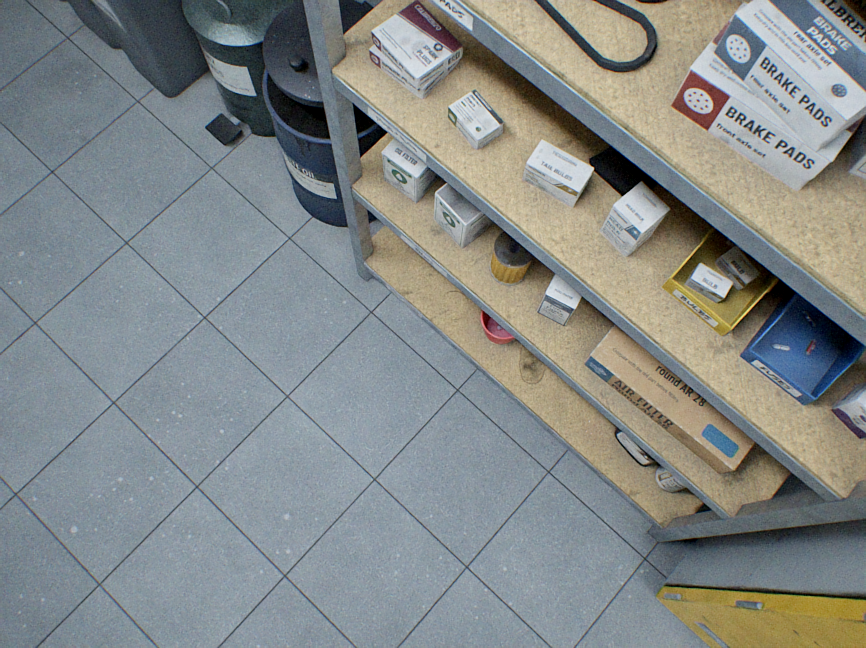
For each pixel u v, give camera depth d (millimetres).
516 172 1150
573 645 1821
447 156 1153
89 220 2091
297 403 1966
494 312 1496
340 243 2097
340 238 2101
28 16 2272
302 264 2075
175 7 1948
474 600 1842
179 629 1801
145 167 2143
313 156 1766
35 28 2261
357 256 1929
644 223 1039
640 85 781
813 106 661
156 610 1811
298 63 1565
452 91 1186
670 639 1832
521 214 1130
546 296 1396
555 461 1945
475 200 1164
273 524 1877
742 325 1092
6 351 1979
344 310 2042
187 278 2053
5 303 2015
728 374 1070
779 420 1053
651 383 1385
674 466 1413
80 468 1900
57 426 1928
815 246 735
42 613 1801
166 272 2056
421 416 1967
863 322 730
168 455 1916
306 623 1814
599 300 1112
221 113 2157
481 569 1863
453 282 1536
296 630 1809
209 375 1979
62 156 2144
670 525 1743
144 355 1988
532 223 1126
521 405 1867
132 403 1951
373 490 1909
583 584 1861
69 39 2256
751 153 751
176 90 2184
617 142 798
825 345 1083
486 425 1966
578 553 1882
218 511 1881
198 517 1876
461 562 1868
